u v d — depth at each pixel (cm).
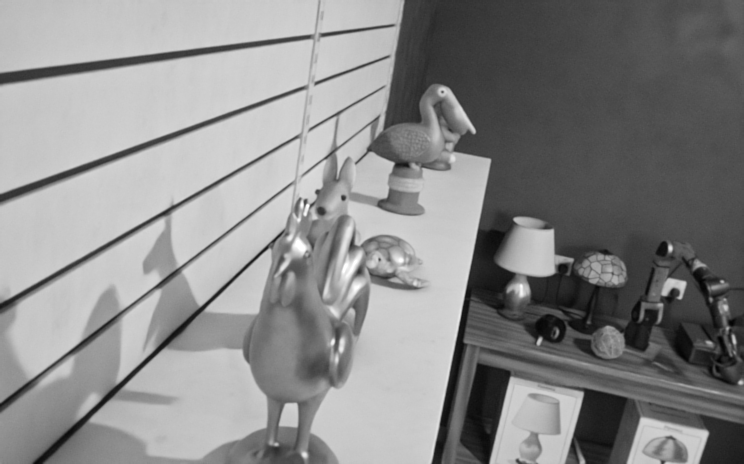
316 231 79.6
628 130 301.6
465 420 335.8
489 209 320.2
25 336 56.4
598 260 290.8
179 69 73.2
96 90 59.0
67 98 55.3
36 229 54.9
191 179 81.9
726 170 299.0
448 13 302.0
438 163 186.6
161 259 78.4
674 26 288.5
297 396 58.1
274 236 121.2
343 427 73.4
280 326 55.1
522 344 280.6
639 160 303.9
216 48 82.7
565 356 276.6
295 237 52.5
